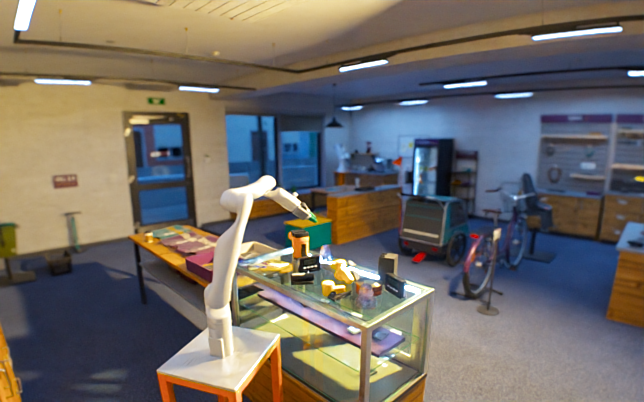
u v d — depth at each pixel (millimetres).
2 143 4416
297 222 5175
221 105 6600
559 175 5826
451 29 3128
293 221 5241
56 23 2640
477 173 6938
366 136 8754
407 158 8022
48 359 2453
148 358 2555
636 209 4779
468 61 3415
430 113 7459
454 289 3763
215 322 1380
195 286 2810
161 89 5816
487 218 6922
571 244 5226
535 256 4681
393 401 1569
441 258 4761
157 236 3242
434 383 2271
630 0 2099
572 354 2477
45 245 4956
